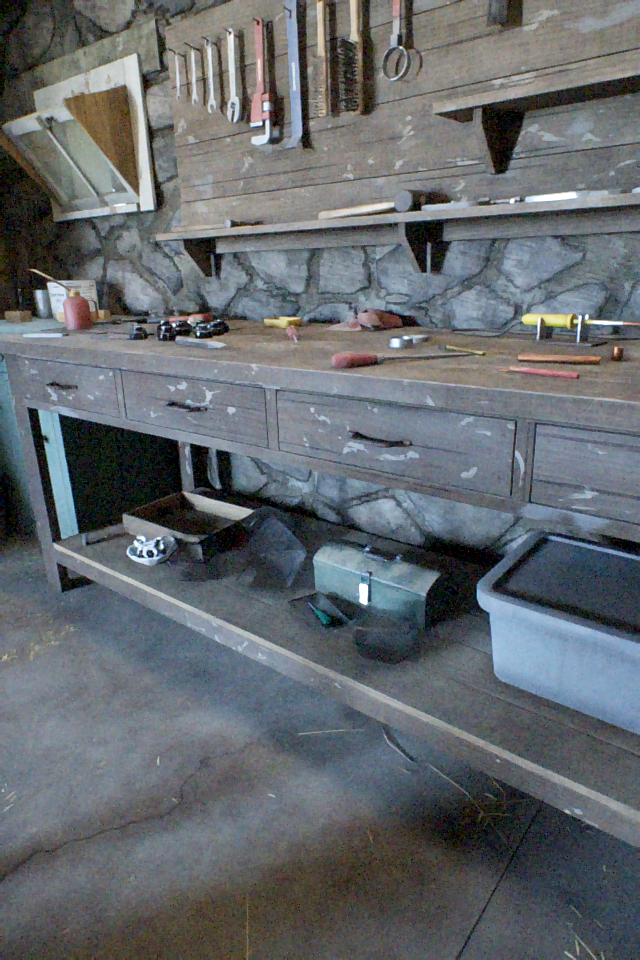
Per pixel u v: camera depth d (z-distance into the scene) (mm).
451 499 1104
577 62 1379
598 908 1093
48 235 2896
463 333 1592
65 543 2150
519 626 1291
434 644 1515
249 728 1546
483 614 1634
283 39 1819
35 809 1335
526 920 1077
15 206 3008
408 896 1125
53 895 1150
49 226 2869
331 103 1779
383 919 1087
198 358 1354
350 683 1403
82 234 2729
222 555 2022
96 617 2064
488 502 1060
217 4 1971
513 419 1004
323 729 1534
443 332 1664
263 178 2001
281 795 1348
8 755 1487
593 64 1361
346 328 1800
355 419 1188
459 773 1389
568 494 969
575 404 876
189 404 1486
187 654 1850
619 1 1303
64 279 2921
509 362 1164
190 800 1344
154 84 2246
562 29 1379
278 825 1277
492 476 1042
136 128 2304
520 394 922
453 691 1349
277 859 1204
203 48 2008
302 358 1302
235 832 1264
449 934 1060
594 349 1282
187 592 1798
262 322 2131
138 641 1923
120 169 2313
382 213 1774
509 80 1474
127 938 1072
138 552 1970
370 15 1639
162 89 2201
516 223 1553
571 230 1479
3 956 1050
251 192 2047
